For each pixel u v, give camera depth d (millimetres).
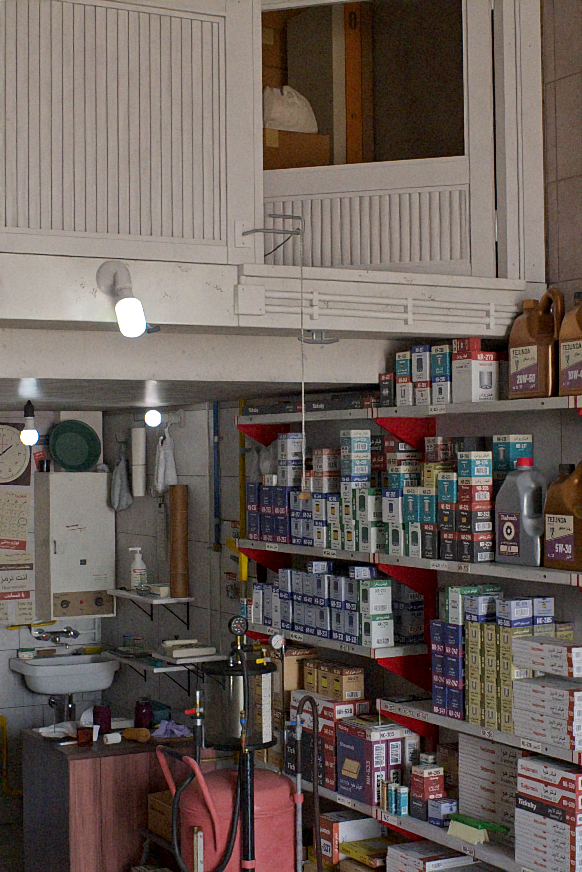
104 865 5583
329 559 5468
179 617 6667
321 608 5067
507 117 4271
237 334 4479
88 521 7260
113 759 5609
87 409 7218
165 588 6570
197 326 3825
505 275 4270
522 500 4163
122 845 5619
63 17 3643
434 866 4526
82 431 7369
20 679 7326
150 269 3724
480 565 4240
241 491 6025
